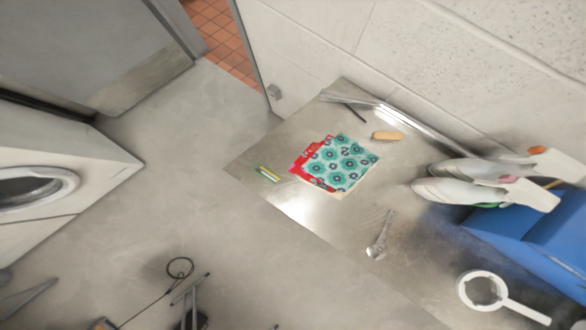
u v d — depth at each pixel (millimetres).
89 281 1332
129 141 1496
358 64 541
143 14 1106
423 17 346
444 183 443
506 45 312
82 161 1042
